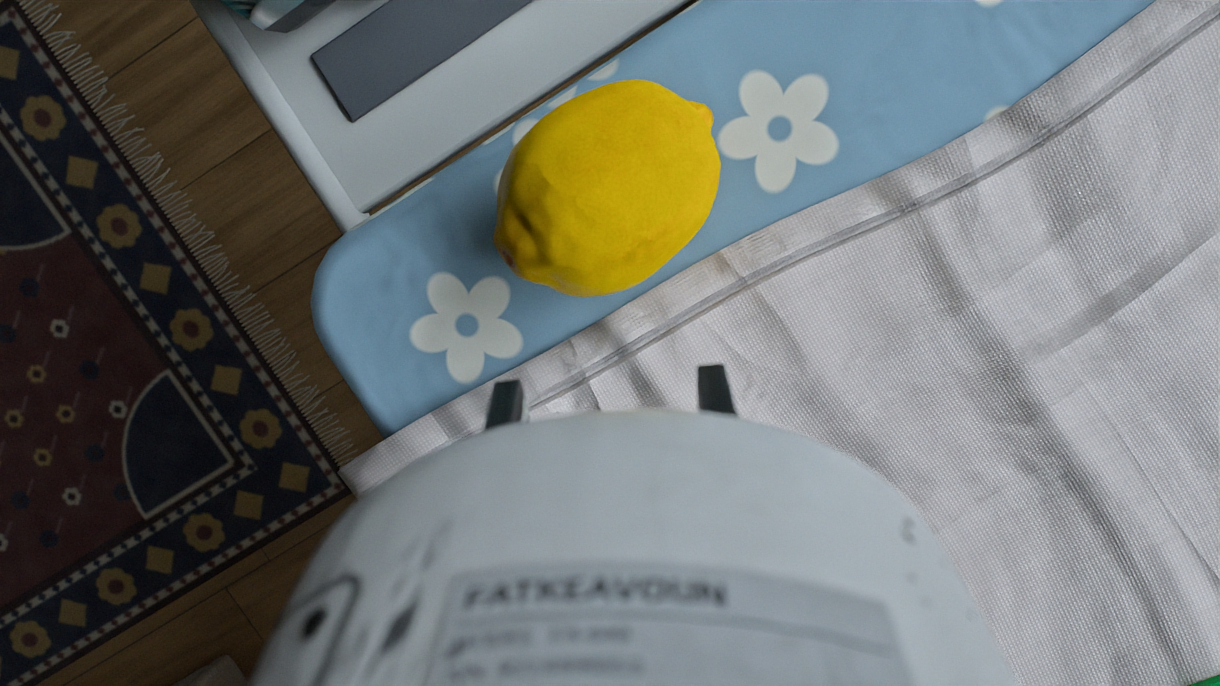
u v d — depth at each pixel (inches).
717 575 2.09
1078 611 9.19
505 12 8.91
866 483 2.74
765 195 8.61
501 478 2.55
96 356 44.76
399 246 8.85
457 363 9.03
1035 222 8.49
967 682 2.05
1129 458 8.89
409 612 2.16
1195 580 9.08
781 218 8.64
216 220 43.61
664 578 2.07
